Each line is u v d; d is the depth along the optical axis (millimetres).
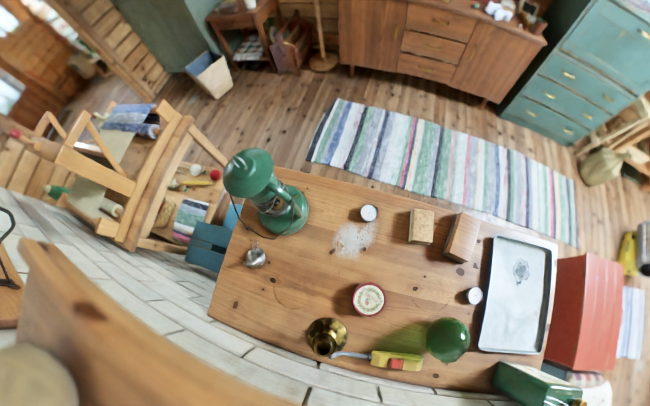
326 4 1327
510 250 438
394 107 1520
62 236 416
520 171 1320
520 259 430
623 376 796
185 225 1144
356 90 1587
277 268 469
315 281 457
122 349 64
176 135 751
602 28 518
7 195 394
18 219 313
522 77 1117
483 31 885
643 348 816
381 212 487
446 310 420
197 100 1710
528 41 804
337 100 1561
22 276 173
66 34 1464
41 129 444
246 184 288
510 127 1432
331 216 492
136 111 669
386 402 301
